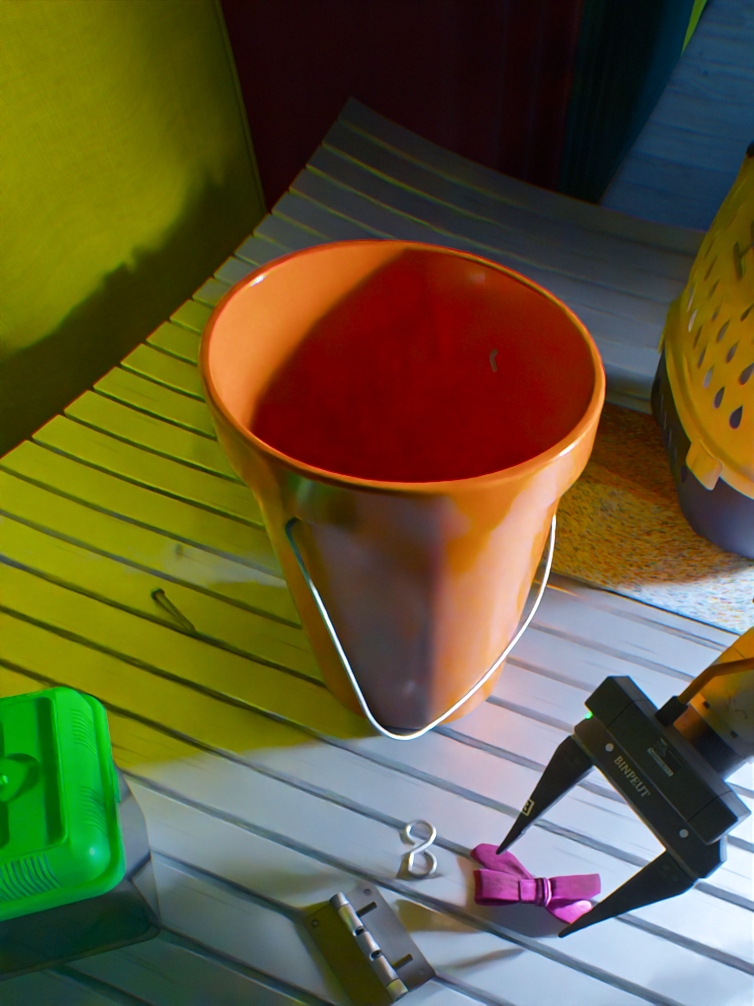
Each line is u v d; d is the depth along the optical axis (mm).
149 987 525
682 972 553
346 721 651
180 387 874
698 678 414
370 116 1164
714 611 740
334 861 592
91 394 853
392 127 1160
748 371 898
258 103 1214
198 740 634
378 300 522
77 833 401
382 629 510
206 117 1141
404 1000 530
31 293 953
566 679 693
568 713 669
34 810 405
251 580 728
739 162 3142
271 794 609
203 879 581
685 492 744
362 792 615
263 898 570
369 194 1095
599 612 734
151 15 1077
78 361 1020
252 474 416
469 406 573
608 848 606
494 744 647
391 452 612
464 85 1760
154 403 856
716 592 754
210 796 605
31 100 965
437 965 544
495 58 1818
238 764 636
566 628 721
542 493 424
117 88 1024
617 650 711
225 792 608
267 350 499
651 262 1063
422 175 1124
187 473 802
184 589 717
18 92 956
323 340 526
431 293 520
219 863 576
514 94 1974
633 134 2937
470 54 1754
